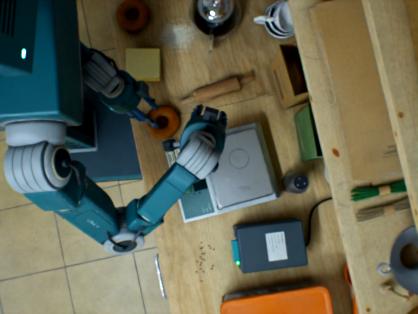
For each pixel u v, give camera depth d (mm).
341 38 979
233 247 1350
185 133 1098
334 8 983
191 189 1438
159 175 1486
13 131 890
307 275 1474
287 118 1501
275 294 1322
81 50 1172
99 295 2347
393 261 926
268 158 1451
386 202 989
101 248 2360
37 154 882
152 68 1458
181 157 995
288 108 1503
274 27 1469
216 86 1463
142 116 1330
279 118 1501
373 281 979
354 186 990
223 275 1471
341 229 990
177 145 1145
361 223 978
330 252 1479
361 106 972
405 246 984
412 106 677
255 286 1470
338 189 989
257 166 1403
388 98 685
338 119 998
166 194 1065
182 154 992
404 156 674
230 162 1402
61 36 899
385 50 681
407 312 977
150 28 1512
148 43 1509
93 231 1106
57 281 2348
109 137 2133
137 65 1459
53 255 2355
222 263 1473
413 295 979
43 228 2362
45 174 887
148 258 2361
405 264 982
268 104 1503
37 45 858
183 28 1513
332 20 981
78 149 2108
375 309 976
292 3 1011
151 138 1492
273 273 1473
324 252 1479
